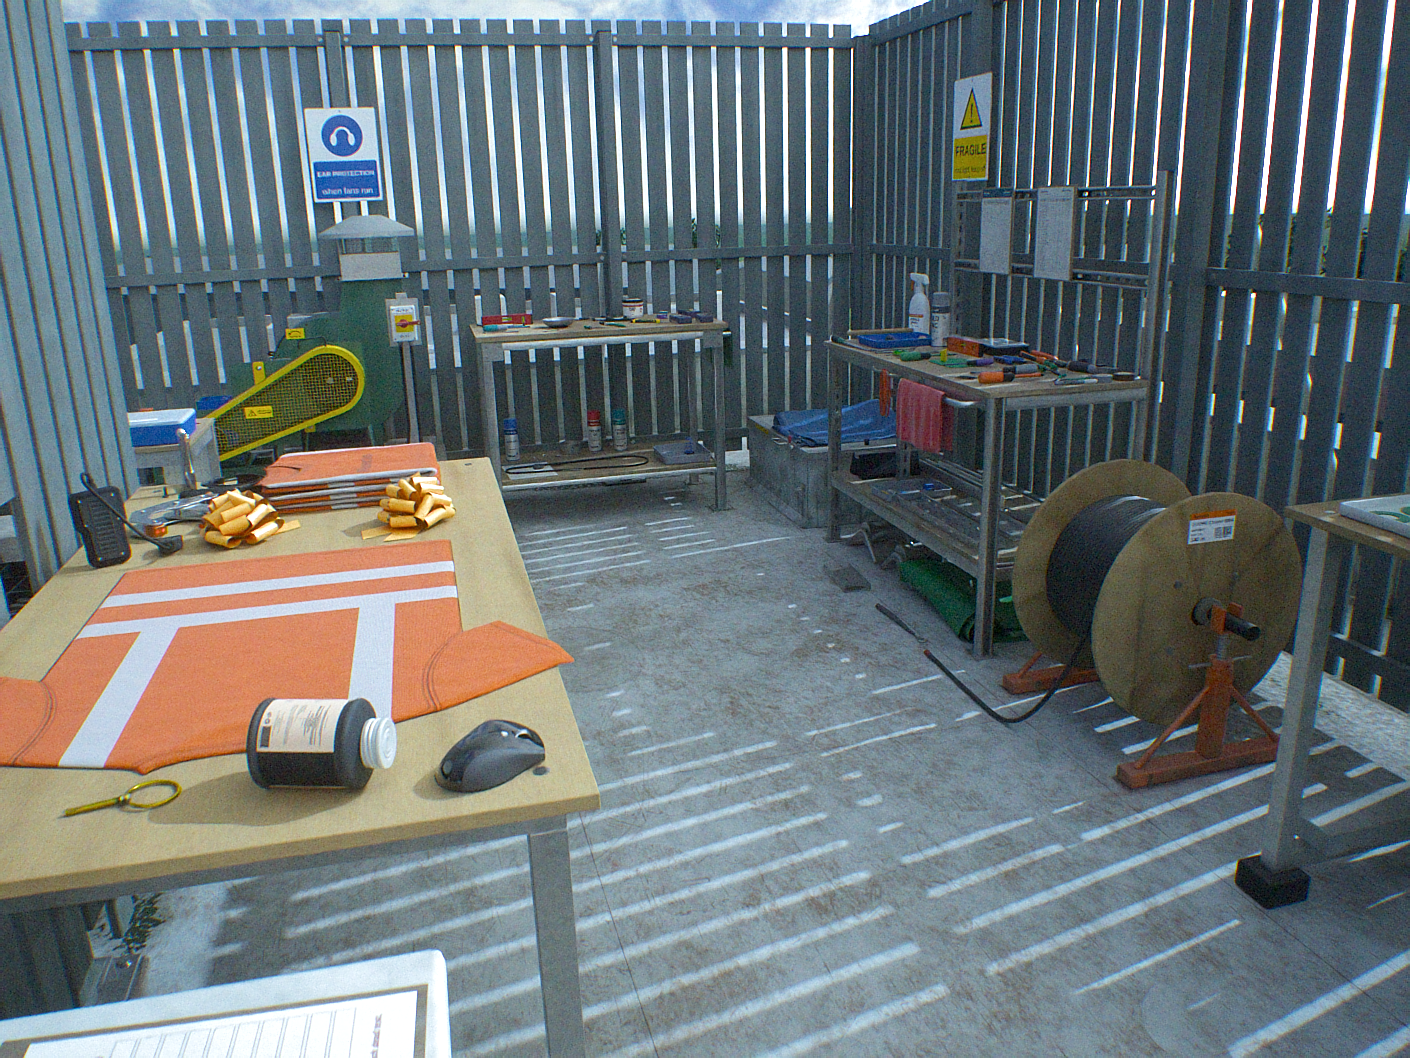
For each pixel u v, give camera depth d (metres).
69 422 1.906
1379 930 1.962
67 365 1.937
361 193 4.696
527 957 1.982
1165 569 2.469
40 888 0.913
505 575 1.656
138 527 1.938
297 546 1.830
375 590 1.591
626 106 4.976
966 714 2.880
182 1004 0.839
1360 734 2.691
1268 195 2.848
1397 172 2.449
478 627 1.439
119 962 1.943
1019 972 1.902
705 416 5.497
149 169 4.529
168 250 4.637
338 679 1.287
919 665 3.194
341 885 2.208
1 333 1.624
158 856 0.939
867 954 1.965
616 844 2.335
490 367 4.448
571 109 4.916
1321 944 1.934
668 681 3.136
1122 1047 1.718
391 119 4.729
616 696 3.048
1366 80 2.501
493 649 1.365
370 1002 0.835
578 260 5.086
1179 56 3.119
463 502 2.079
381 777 1.068
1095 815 2.385
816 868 2.229
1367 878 2.117
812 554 4.231
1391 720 2.756
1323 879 2.122
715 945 2.002
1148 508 2.676
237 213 4.670
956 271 4.201
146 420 2.707
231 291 4.751
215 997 0.847
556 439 5.328
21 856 0.940
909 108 4.851
